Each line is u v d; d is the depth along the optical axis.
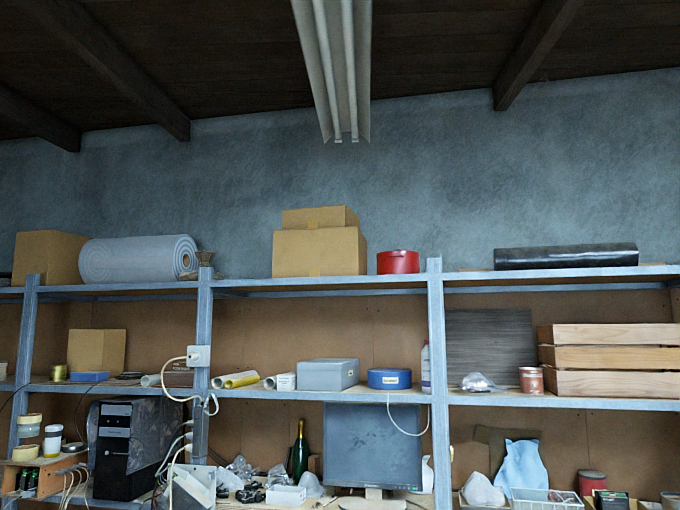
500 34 1.858
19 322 2.719
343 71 1.491
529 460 1.909
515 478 1.916
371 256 2.323
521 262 1.796
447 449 1.685
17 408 2.137
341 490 2.029
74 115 2.623
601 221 2.102
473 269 1.997
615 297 2.014
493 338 2.074
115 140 2.801
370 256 2.325
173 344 2.467
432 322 1.767
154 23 1.765
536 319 2.073
